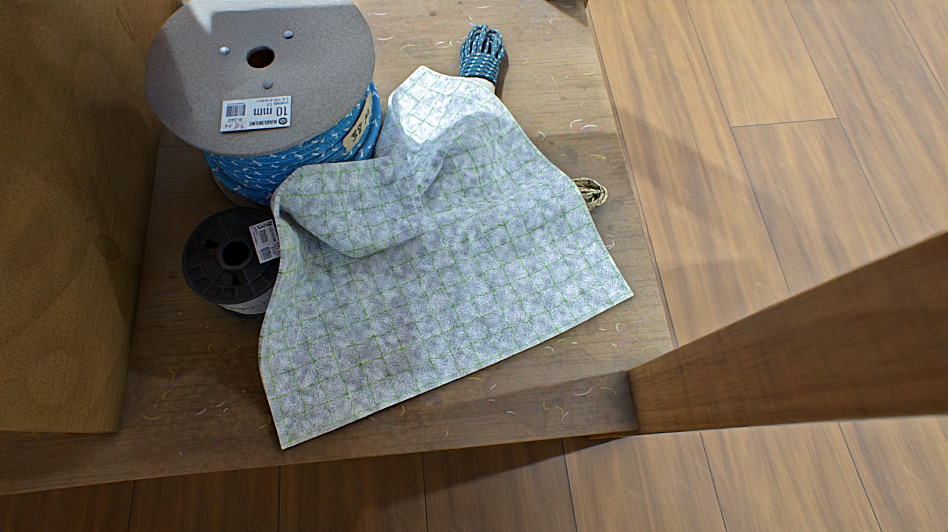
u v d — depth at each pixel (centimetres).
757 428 67.9
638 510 64.3
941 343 18.9
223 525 63.7
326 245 55.7
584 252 55.2
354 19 49.3
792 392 26.9
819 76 89.8
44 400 40.3
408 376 50.4
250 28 48.7
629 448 67.0
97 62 50.7
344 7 49.9
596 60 65.8
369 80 46.4
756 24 94.3
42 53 43.5
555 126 62.0
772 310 27.9
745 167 82.9
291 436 48.3
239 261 54.9
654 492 65.0
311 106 45.2
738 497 64.8
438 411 49.6
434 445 48.5
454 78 62.0
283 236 47.3
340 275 54.4
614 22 94.6
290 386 50.0
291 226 51.7
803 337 25.7
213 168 55.0
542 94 63.8
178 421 49.3
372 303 53.2
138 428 49.1
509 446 67.1
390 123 57.6
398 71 65.1
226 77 46.6
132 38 57.3
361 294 53.6
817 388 25.1
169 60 47.2
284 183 47.8
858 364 22.6
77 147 46.6
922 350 19.6
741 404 31.6
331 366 50.8
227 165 49.8
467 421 49.3
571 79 64.6
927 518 64.2
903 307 20.2
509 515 64.1
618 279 54.2
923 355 19.6
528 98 63.5
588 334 52.4
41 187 41.9
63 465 47.9
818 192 81.2
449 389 50.4
